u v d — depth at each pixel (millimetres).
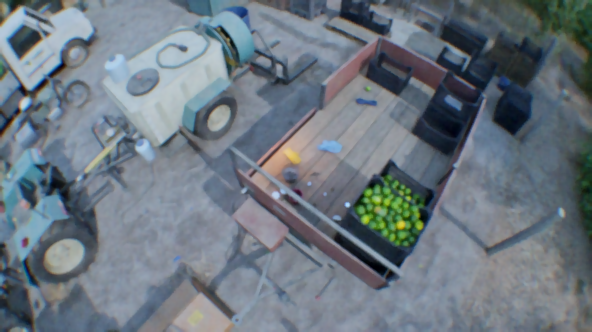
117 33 5794
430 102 3158
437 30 5485
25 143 3395
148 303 2870
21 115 3354
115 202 3522
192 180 3727
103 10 6706
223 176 3766
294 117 4282
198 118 3493
